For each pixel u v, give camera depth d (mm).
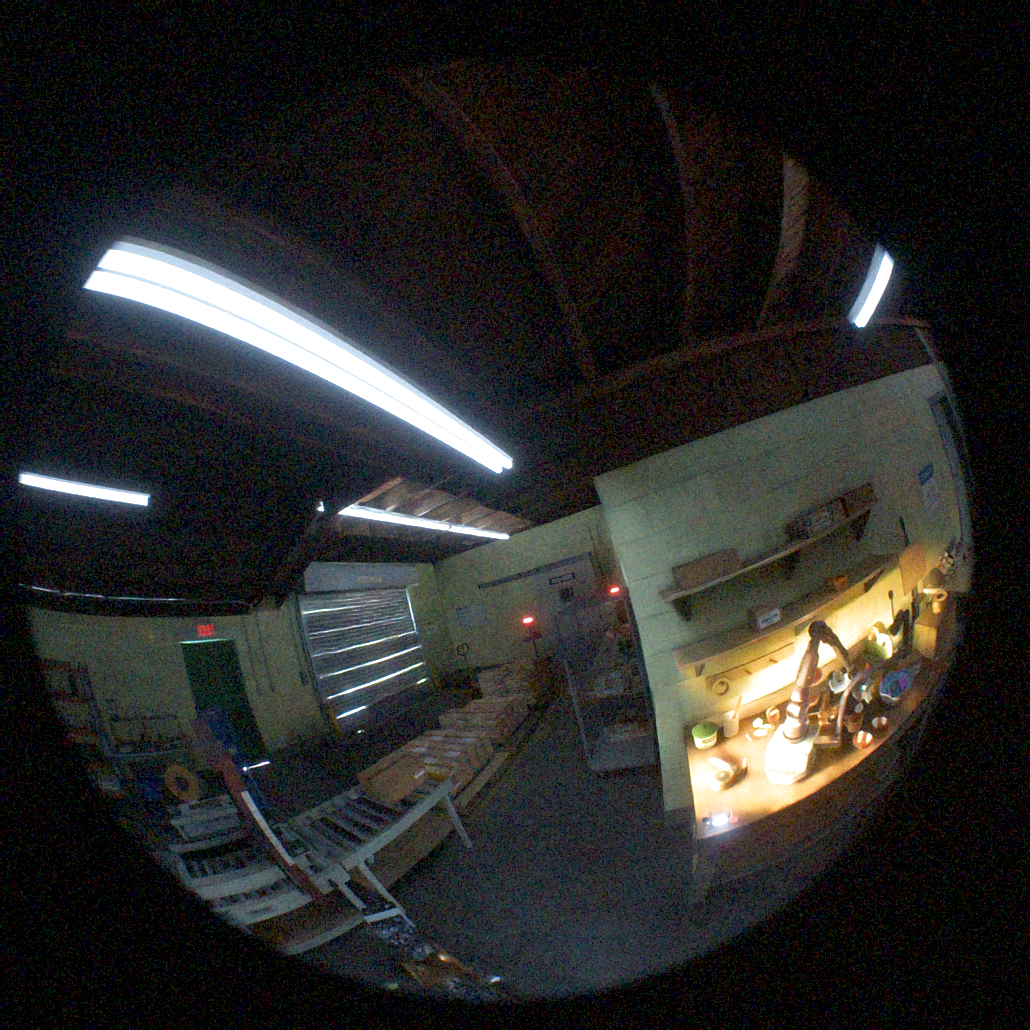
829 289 587
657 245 785
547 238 806
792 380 1053
